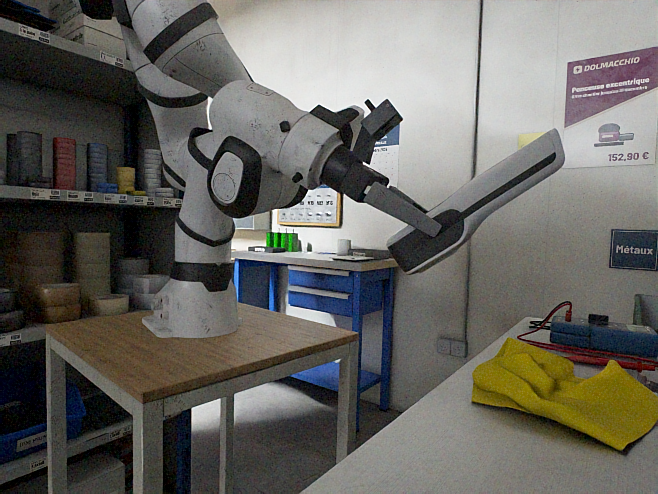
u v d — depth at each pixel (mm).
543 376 503
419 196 2325
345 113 542
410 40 2332
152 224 1550
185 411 1414
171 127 781
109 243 1335
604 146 1797
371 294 2294
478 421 446
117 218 1582
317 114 521
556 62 1902
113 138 1552
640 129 1720
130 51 720
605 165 1797
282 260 2372
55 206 1408
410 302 2375
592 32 1815
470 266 2165
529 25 1965
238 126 531
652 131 1696
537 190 1965
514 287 2038
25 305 1178
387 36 2418
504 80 2040
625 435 410
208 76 597
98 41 1151
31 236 1167
